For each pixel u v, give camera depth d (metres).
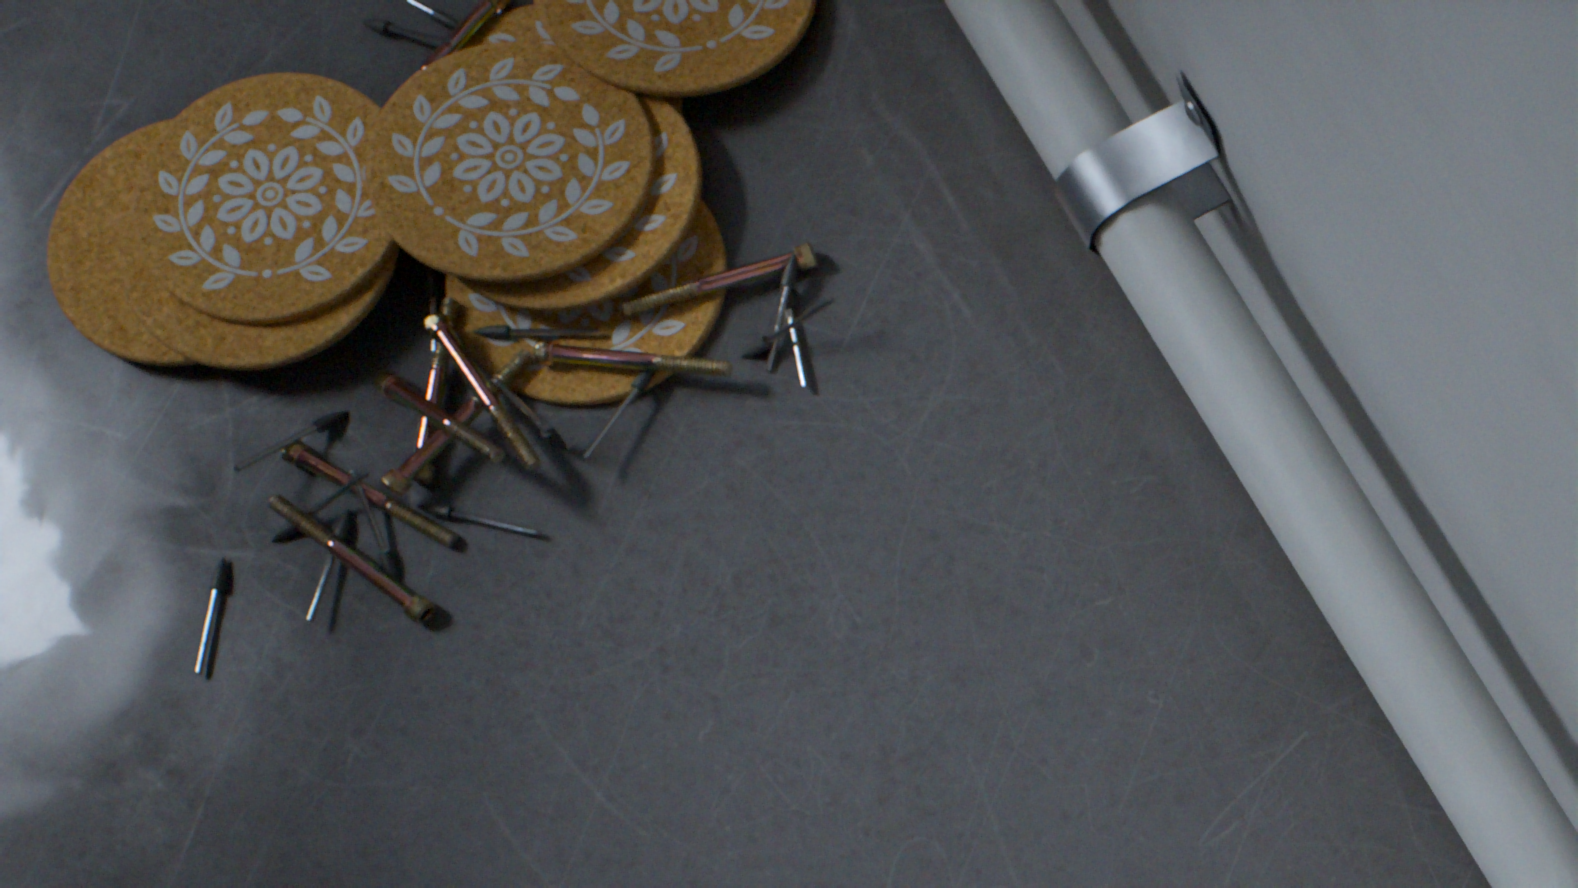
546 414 0.966
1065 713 0.942
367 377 0.969
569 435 0.964
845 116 0.988
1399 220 0.519
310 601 0.952
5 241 0.981
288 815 0.937
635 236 0.959
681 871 0.931
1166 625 0.948
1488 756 0.649
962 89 0.990
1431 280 0.523
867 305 0.973
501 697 0.945
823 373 0.968
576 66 0.972
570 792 0.937
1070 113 0.684
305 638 0.950
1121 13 0.707
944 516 0.957
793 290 0.975
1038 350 0.969
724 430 0.964
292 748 0.941
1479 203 0.450
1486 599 0.682
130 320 0.963
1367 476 0.761
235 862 0.933
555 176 0.958
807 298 0.974
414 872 0.932
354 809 0.937
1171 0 0.623
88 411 0.967
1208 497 0.957
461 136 0.960
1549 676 0.657
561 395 0.962
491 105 0.965
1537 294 0.447
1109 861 0.931
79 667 0.948
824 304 0.951
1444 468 0.631
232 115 0.969
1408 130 0.469
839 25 0.996
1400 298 0.564
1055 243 0.977
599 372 0.964
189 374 0.970
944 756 0.939
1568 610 0.583
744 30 0.980
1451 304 0.518
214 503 0.960
